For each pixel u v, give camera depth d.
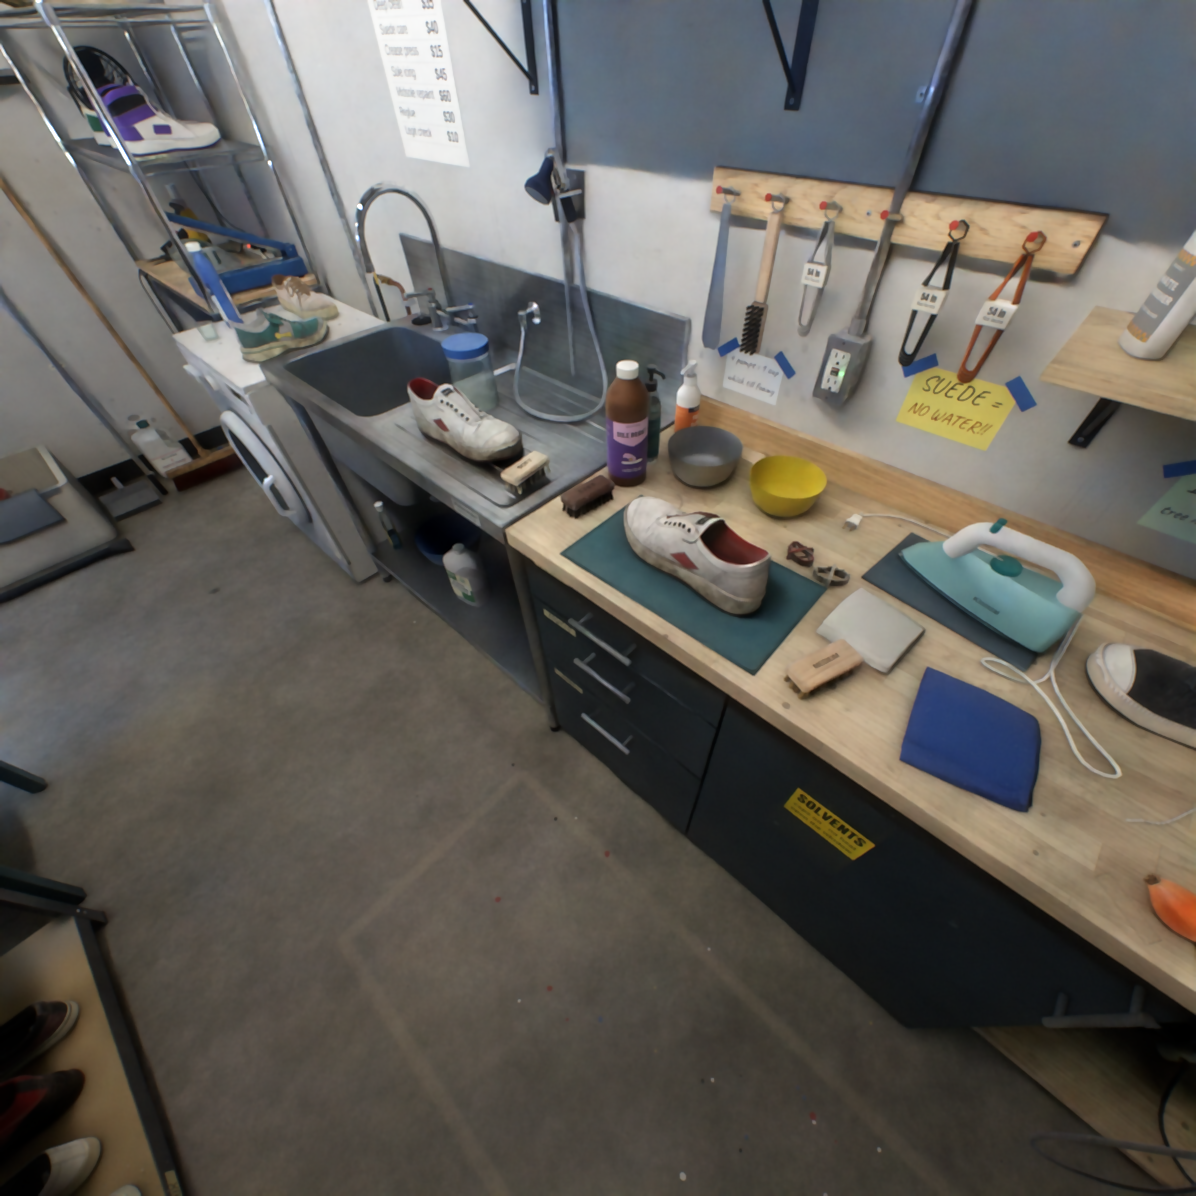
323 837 1.448
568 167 1.038
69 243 2.102
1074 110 0.572
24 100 1.859
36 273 2.079
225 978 1.234
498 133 1.105
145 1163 0.965
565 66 0.926
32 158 1.934
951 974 0.822
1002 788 0.598
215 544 2.295
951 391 0.808
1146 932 0.513
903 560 0.856
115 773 1.584
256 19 1.429
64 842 1.450
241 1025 1.175
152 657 1.880
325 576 2.148
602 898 1.335
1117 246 0.608
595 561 0.879
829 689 0.706
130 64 1.988
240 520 2.406
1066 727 0.655
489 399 1.288
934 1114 1.061
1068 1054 0.992
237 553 2.252
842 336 0.830
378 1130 1.059
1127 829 0.578
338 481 1.738
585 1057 1.129
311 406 1.321
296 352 1.487
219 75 1.723
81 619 2.010
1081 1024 0.599
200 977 1.236
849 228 0.762
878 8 0.628
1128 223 0.592
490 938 1.280
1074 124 0.578
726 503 0.985
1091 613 0.788
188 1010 1.195
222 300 1.681
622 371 0.865
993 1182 0.998
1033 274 0.670
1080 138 0.581
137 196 2.172
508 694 1.750
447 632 1.936
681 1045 1.139
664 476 1.048
